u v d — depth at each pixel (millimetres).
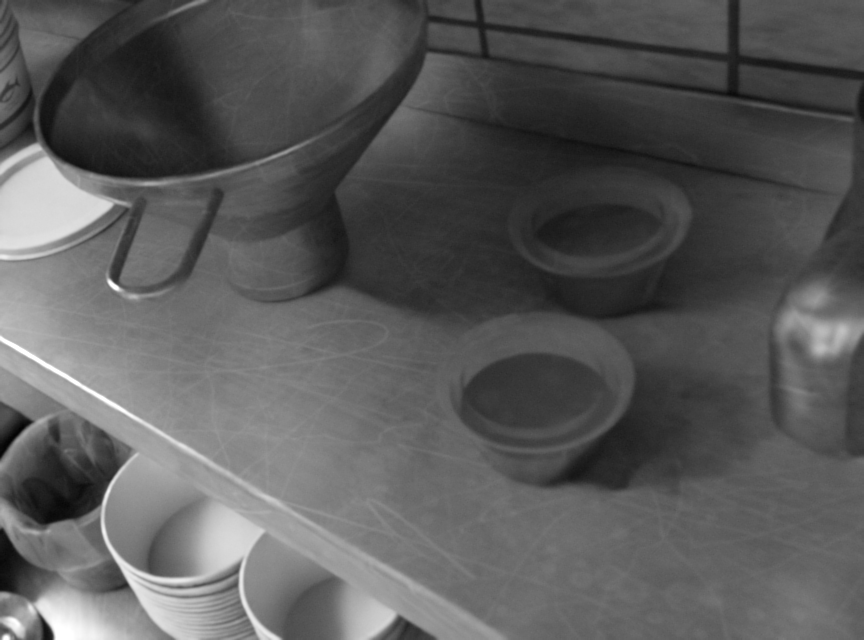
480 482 351
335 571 372
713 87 394
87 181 384
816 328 251
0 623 983
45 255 536
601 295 370
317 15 449
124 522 859
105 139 452
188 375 437
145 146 461
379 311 425
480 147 475
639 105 418
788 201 389
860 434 283
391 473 366
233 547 853
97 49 465
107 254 519
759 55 373
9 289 528
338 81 442
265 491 380
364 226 466
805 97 371
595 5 408
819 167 380
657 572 308
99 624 959
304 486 375
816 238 372
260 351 432
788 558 297
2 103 619
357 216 472
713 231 392
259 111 467
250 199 366
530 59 448
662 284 383
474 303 410
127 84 468
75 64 458
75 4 678
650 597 303
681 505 320
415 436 374
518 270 414
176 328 461
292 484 378
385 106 356
